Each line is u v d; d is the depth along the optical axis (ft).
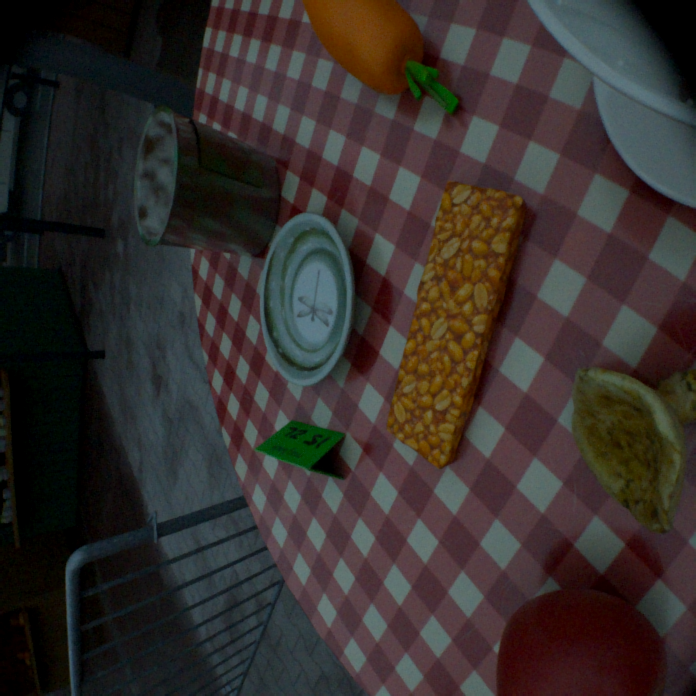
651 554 0.494
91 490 16.721
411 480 0.775
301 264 0.917
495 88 0.605
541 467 0.601
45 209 22.834
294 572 1.059
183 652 5.134
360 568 0.886
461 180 0.662
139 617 13.094
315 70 0.887
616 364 0.518
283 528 1.081
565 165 0.543
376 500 0.841
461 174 0.661
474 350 0.621
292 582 1.069
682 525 0.465
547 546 0.599
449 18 0.647
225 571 8.284
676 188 0.419
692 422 0.454
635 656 0.381
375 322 0.813
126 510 13.037
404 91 0.726
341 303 0.835
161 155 0.942
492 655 0.672
